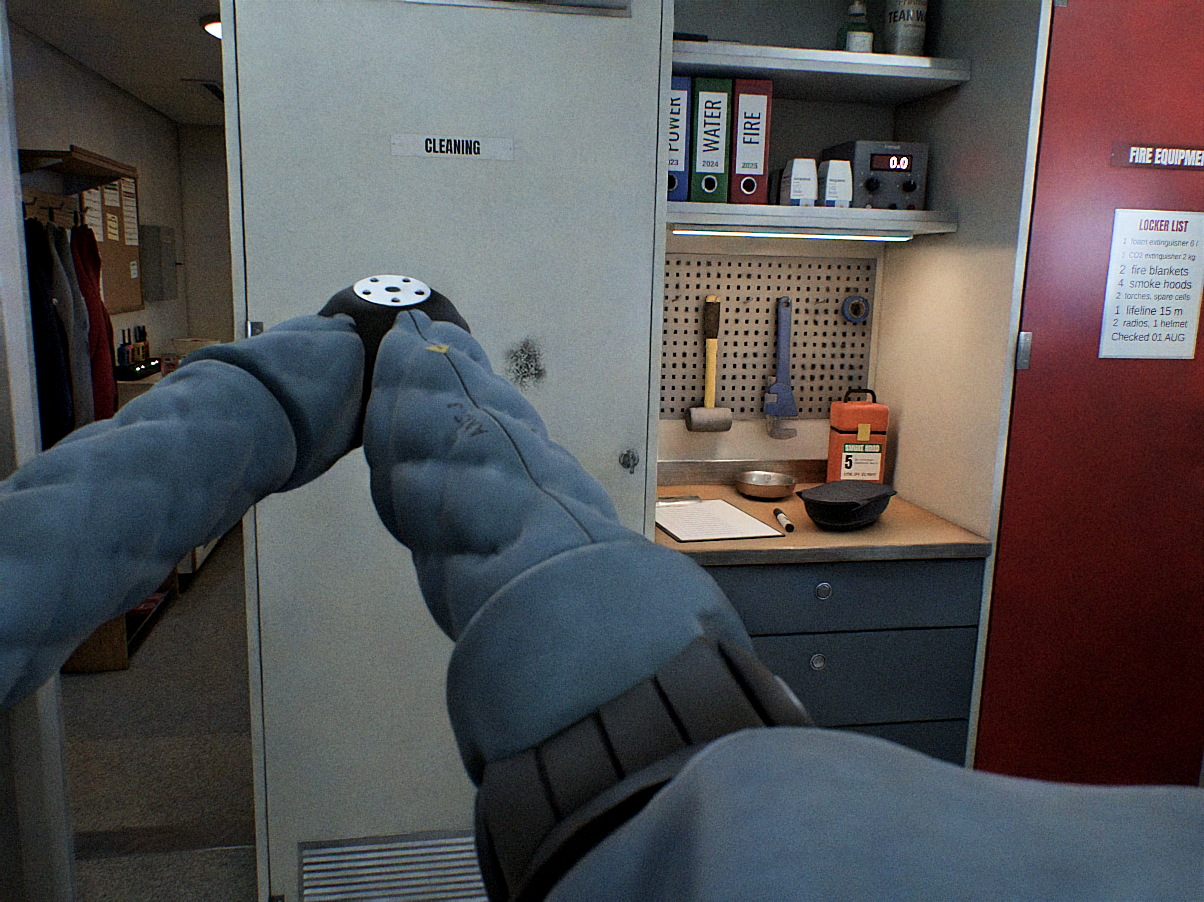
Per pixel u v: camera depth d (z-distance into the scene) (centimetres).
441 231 161.9
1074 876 14.1
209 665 337.7
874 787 17.3
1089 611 197.5
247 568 167.1
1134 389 189.8
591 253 166.8
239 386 42.5
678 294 224.3
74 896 64.1
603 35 160.5
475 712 30.4
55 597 33.0
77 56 367.5
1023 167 178.3
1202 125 181.8
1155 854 14.9
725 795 17.9
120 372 398.0
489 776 27.8
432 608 37.9
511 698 29.1
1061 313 184.1
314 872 178.9
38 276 313.9
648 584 30.9
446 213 161.5
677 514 202.5
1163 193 183.1
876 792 17.0
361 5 153.4
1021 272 181.4
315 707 173.4
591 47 160.5
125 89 435.1
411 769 178.7
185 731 289.7
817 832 15.6
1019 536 191.5
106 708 303.5
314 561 168.5
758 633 186.0
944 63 193.7
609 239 166.9
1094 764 204.7
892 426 228.6
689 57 185.0
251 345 44.5
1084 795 17.9
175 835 236.6
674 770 21.9
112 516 35.4
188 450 39.4
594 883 20.4
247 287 158.4
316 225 158.4
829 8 218.9
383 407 43.8
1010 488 189.1
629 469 172.3
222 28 150.9
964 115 197.2
